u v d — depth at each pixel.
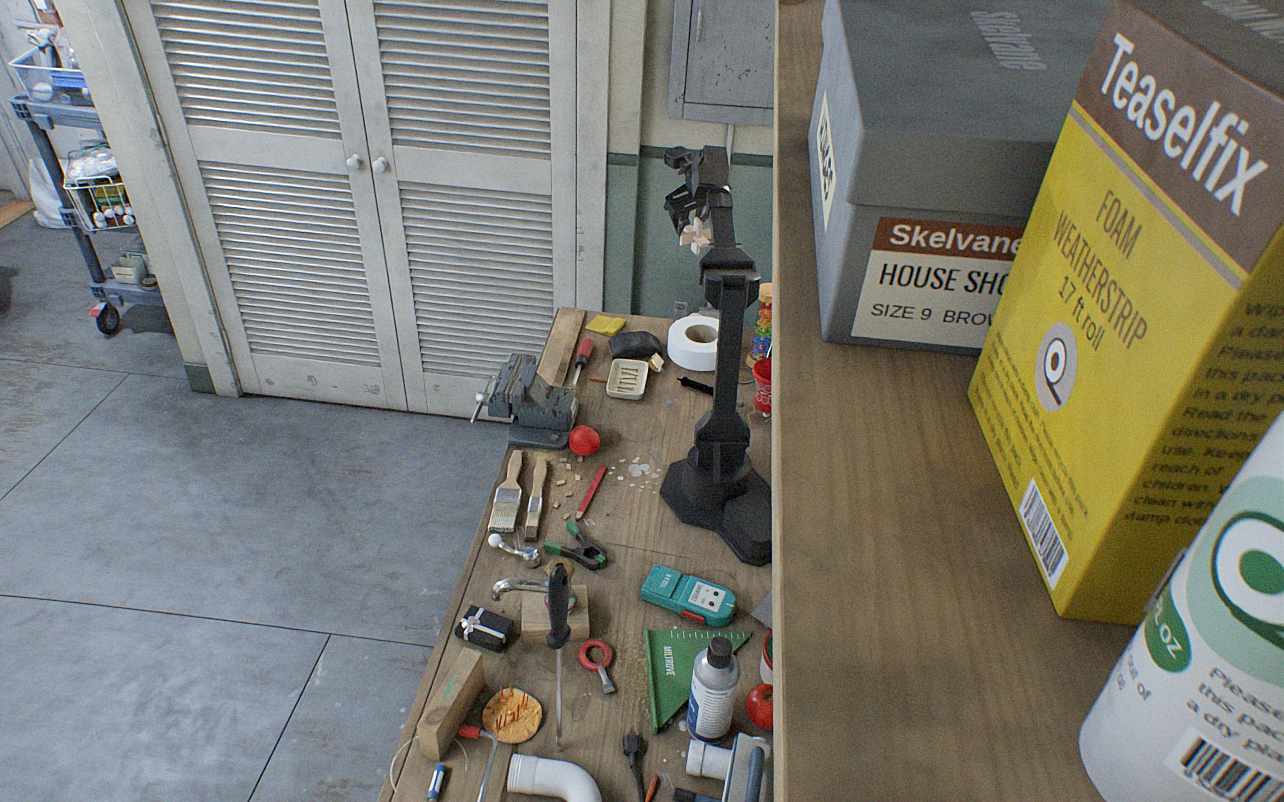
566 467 1.786
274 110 2.698
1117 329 0.288
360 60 2.550
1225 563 0.215
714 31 2.333
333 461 3.123
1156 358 0.266
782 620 0.311
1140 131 0.286
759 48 2.342
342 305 3.090
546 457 1.814
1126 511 0.282
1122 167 0.294
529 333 3.044
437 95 2.590
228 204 2.910
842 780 0.266
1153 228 0.273
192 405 3.347
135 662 2.474
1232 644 0.217
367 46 2.523
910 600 0.319
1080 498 0.304
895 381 0.423
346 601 2.646
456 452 3.175
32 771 2.243
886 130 0.377
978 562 0.335
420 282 2.985
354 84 2.596
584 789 1.221
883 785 0.265
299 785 2.208
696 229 1.916
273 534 2.848
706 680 1.246
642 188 2.726
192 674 2.446
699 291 2.915
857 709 0.284
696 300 2.937
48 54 3.149
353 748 2.284
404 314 3.065
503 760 1.299
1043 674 0.297
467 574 1.567
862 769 0.269
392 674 2.454
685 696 1.374
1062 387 0.322
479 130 2.636
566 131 2.583
